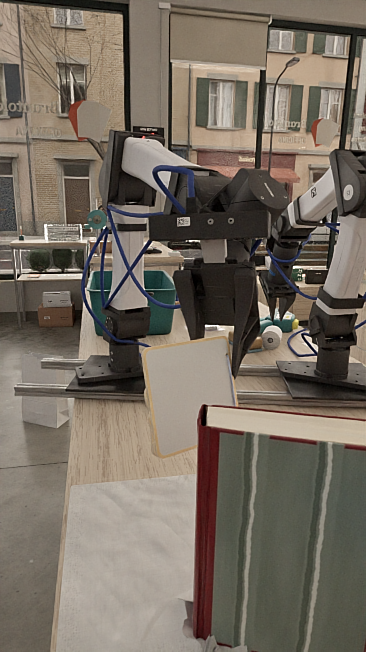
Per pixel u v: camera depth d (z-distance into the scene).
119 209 0.771
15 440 2.484
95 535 0.500
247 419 0.341
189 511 0.542
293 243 1.024
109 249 3.325
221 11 4.589
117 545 0.486
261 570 0.347
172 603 0.416
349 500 0.314
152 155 0.664
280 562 0.341
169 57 4.652
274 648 0.364
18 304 4.549
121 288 0.820
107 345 1.171
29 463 2.267
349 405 0.830
